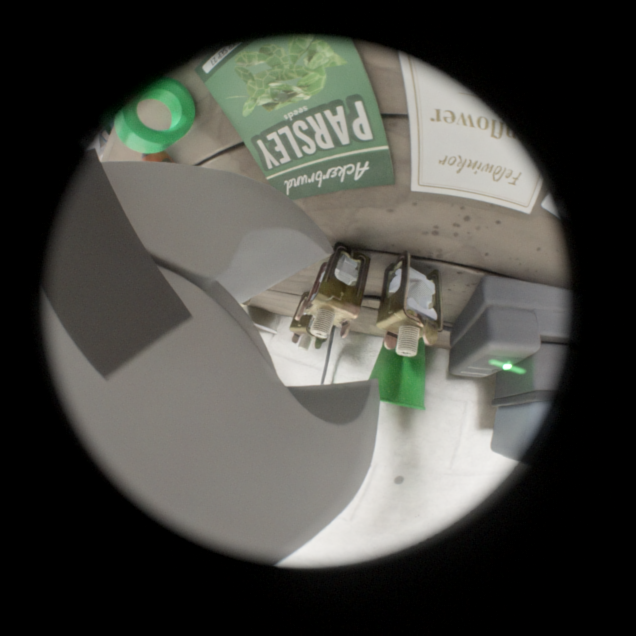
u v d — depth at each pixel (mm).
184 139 84
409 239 112
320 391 73
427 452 179
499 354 80
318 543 128
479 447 147
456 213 79
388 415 230
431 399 220
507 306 81
